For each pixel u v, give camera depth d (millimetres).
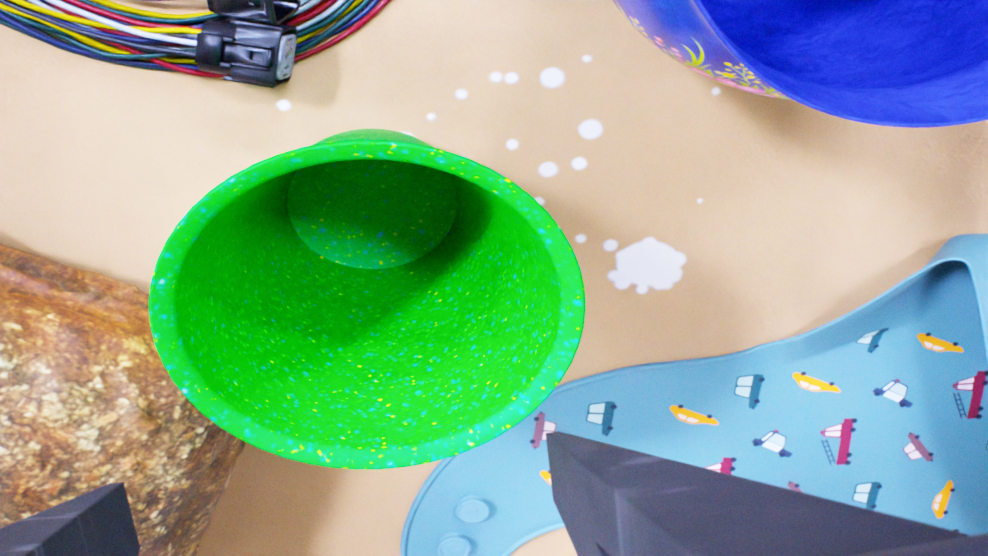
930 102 219
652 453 369
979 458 379
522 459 367
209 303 252
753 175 337
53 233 328
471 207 308
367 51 315
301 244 325
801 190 340
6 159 319
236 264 273
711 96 327
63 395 276
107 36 300
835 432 371
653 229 342
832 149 336
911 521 87
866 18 295
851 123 333
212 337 249
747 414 366
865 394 367
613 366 358
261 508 369
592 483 113
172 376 234
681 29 230
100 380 283
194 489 303
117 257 332
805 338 350
